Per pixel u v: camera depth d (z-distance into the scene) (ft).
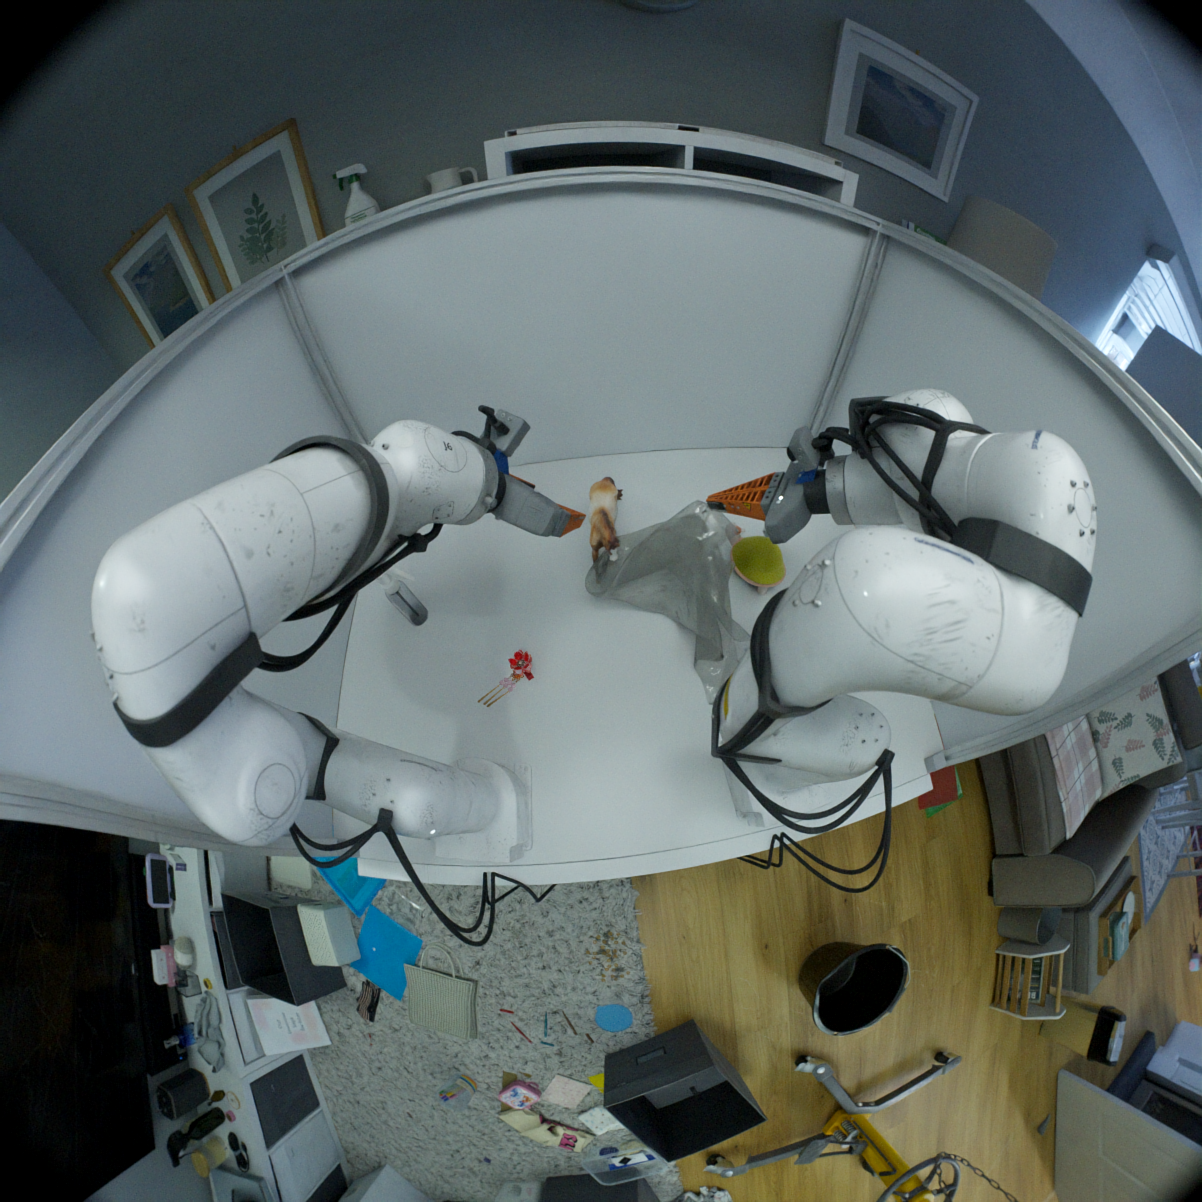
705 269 1.626
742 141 1.057
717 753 1.012
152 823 0.450
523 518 1.174
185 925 1.420
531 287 1.636
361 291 1.350
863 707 1.005
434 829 0.953
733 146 1.105
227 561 0.324
